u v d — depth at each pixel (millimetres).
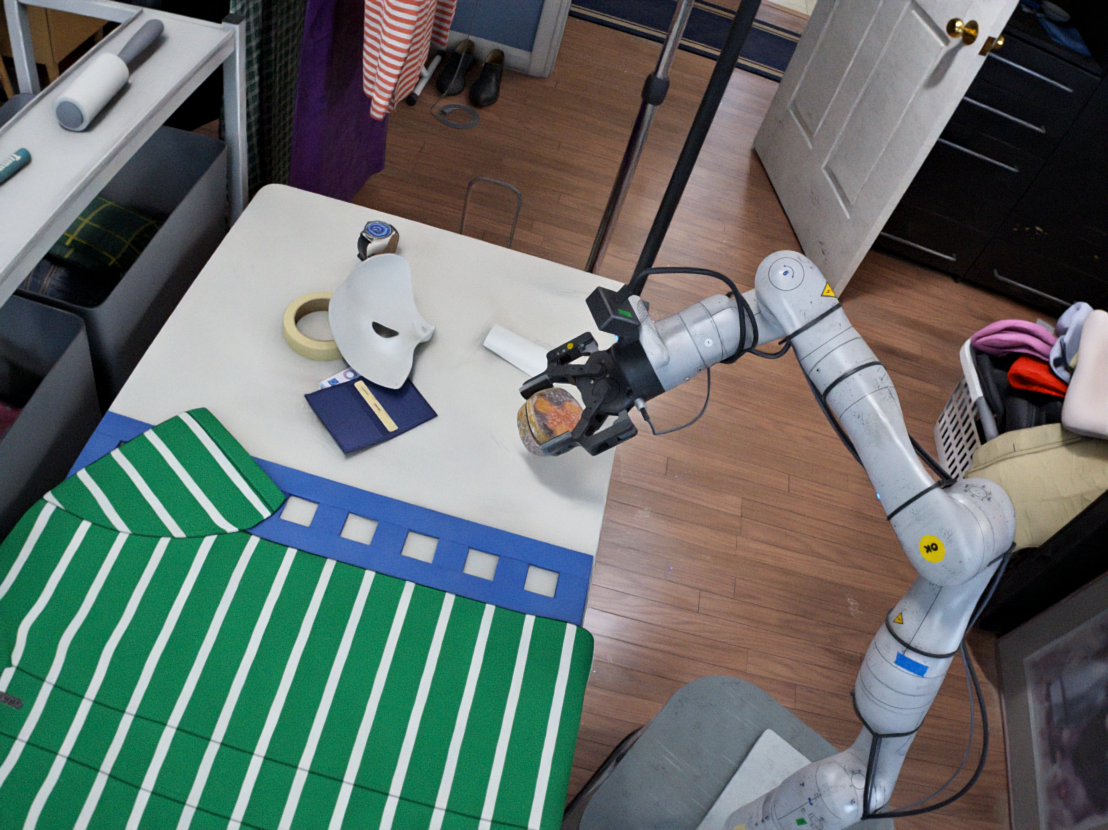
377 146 1732
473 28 2963
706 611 1830
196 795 713
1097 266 2663
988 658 1913
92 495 868
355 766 767
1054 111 2310
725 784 1291
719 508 2013
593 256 1620
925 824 1617
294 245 1188
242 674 795
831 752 1362
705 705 1370
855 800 968
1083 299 2776
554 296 1242
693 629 1795
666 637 1769
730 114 3216
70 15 2326
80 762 701
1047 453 1830
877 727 921
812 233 2678
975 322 2751
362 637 850
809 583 1936
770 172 2956
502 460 1041
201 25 1066
